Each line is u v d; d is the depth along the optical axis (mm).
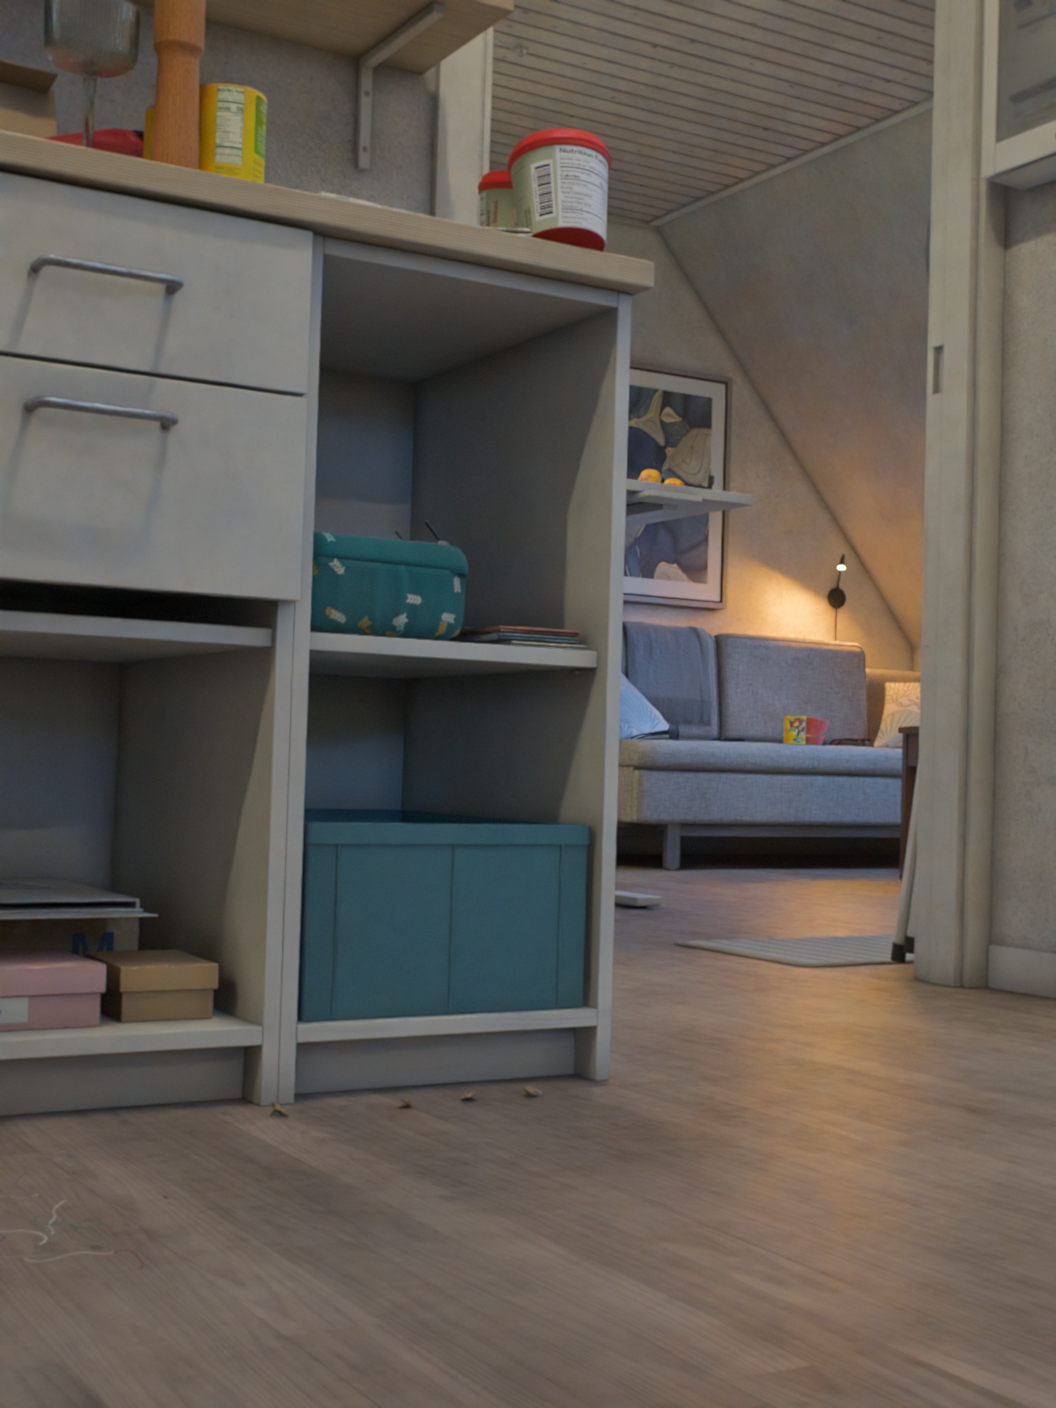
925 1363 1049
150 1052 1748
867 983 2940
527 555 2132
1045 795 2855
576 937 1959
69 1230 1283
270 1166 1502
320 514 2342
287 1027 1773
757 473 7374
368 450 2378
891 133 5963
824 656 7119
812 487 7520
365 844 1833
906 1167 1571
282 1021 1770
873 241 6348
